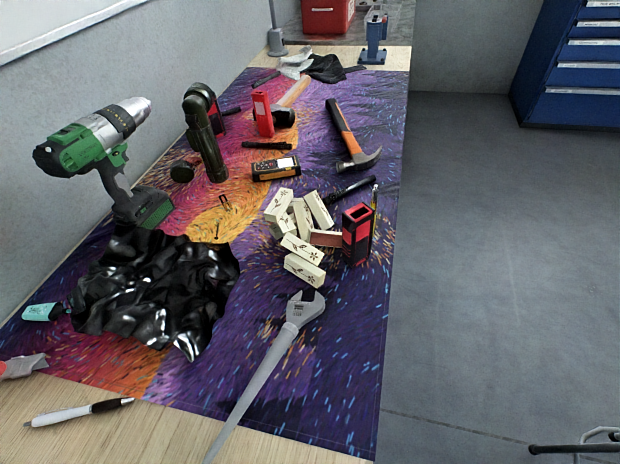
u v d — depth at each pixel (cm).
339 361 44.3
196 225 64.3
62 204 60.4
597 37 184.3
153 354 46.6
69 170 46.4
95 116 50.2
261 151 81.1
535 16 230.2
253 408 40.9
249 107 98.0
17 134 51.7
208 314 47.6
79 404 42.7
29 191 54.5
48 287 56.1
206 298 50.3
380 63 113.8
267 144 80.6
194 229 63.6
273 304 51.0
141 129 76.9
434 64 268.2
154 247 58.8
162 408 41.7
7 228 52.0
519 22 234.8
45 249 58.4
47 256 58.9
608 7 173.5
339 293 51.6
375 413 39.7
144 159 79.1
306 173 73.7
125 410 41.8
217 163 69.6
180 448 38.5
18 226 53.5
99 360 46.5
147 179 76.0
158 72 79.9
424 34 253.9
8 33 47.4
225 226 63.6
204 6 94.4
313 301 49.5
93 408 41.0
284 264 54.5
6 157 50.6
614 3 169.2
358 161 71.7
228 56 110.9
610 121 215.0
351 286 52.4
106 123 50.7
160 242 58.0
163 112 83.4
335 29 138.9
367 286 52.2
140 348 47.4
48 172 46.2
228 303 51.6
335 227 61.6
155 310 48.1
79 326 46.2
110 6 63.0
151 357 46.3
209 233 62.6
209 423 40.2
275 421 39.8
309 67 115.4
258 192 70.2
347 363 44.0
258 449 38.0
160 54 79.8
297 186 70.7
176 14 83.4
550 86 207.7
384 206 64.7
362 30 141.9
